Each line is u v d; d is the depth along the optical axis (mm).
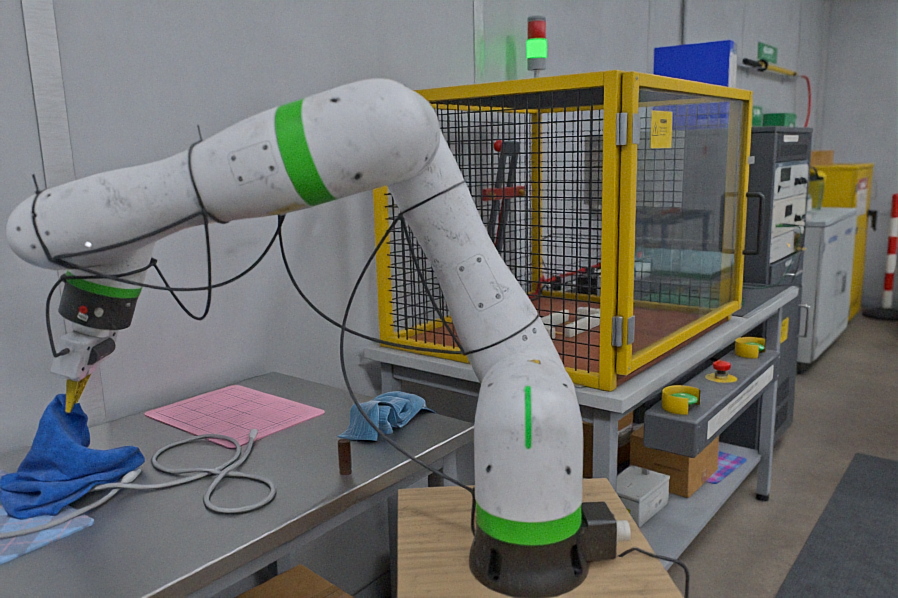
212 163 827
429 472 1279
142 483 1124
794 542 2379
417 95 869
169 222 868
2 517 1019
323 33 1739
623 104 1377
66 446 1071
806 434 3261
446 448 1261
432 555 966
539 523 858
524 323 1020
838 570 2208
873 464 2927
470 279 1010
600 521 908
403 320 2078
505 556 876
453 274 1016
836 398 3710
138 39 1386
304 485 1102
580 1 2673
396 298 1839
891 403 3618
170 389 1517
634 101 1369
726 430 2802
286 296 1734
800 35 5105
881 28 5381
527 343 1018
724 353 2755
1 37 1204
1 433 1268
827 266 4042
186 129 1484
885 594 2087
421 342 1811
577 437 866
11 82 1222
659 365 1660
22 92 1237
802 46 5189
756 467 2941
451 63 2127
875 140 5528
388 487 1195
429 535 1017
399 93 803
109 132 1361
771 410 2583
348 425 1307
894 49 5353
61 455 1068
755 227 2605
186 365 1541
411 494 1141
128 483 1125
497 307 1010
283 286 1724
